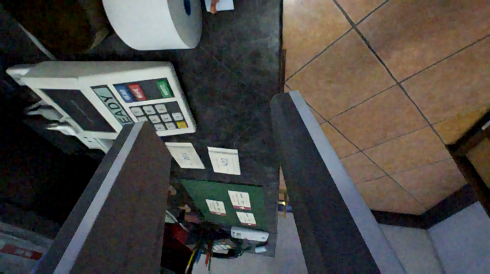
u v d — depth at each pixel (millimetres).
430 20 893
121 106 298
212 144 404
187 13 186
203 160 457
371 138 1484
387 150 1549
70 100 299
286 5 944
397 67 1070
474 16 857
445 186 1760
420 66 1046
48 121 434
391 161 1636
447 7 850
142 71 258
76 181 616
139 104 298
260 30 225
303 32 1019
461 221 1740
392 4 874
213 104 322
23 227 336
